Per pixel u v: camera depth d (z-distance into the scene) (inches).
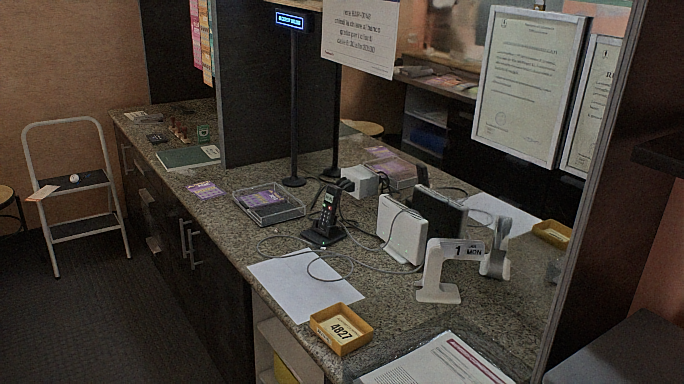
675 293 38.29
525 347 46.96
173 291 95.48
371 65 44.51
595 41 38.25
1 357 85.15
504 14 44.75
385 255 60.58
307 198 73.78
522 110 45.42
